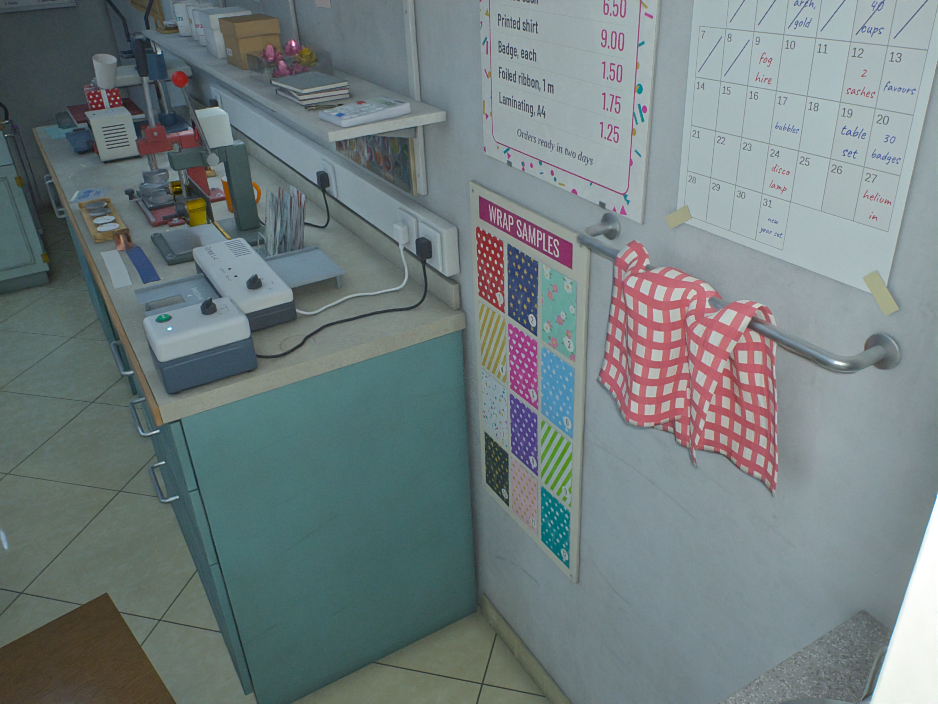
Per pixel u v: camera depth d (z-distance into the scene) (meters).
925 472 0.828
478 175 1.468
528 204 1.347
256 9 2.334
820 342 0.897
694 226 1.012
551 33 1.153
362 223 2.017
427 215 1.663
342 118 1.408
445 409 1.762
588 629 1.608
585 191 1.190
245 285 1.658
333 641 1.887
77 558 2.360
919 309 0.781
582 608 1.604
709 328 0.908
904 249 0.777
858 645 0.910
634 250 1.042
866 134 0.775
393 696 1.905
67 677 1.466
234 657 1.767
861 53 0.757
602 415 1.334
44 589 2.258
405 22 1.518
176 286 1.760
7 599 2.231
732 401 1.001
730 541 1.136
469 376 1.761
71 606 2.198
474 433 1.828
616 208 1.138
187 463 1.491
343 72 1.850
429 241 1.625
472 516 1.989
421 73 1.548
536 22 1.176
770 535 1.060
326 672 1.919
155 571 2.300
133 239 2.134
